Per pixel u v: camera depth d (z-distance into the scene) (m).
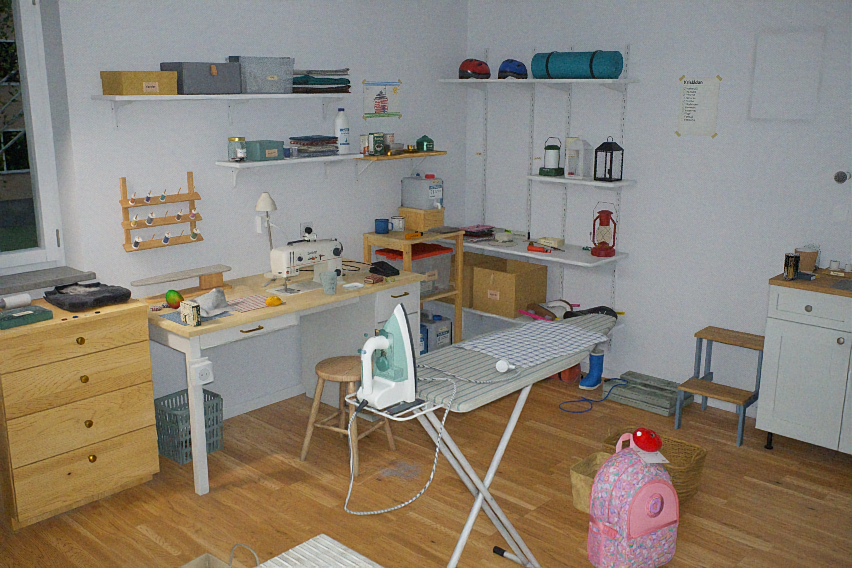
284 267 3.908
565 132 4.872
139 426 3.515
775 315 3.823
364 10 4.597
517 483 3.661
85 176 3.596
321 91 4.223
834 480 3.699
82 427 3.327
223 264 4.190
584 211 4.891
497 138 5.234
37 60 3.521
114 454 3.450
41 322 3.167
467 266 5.080
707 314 4.476
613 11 4.547
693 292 4.510
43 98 3.588
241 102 3.995
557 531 3.270
